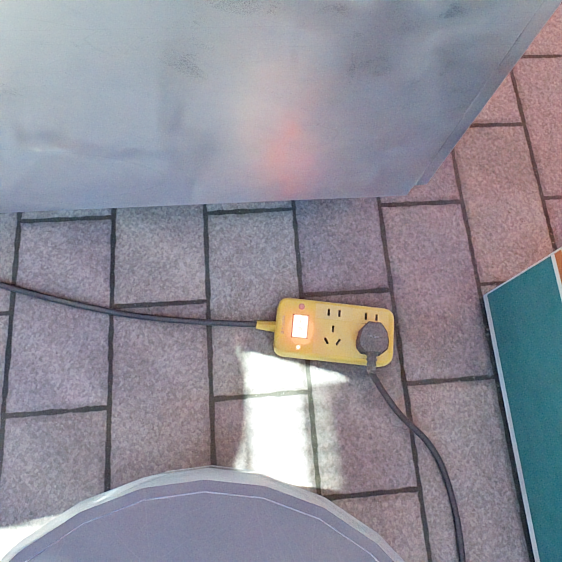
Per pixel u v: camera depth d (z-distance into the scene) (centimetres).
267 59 45.5
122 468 70.2
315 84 49.2
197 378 74.5
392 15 42.0
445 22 43.2
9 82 45.4
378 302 80.1
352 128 56.5
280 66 46.5
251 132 55.6
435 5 41.4
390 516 71.0
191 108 50.9
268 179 65.5
